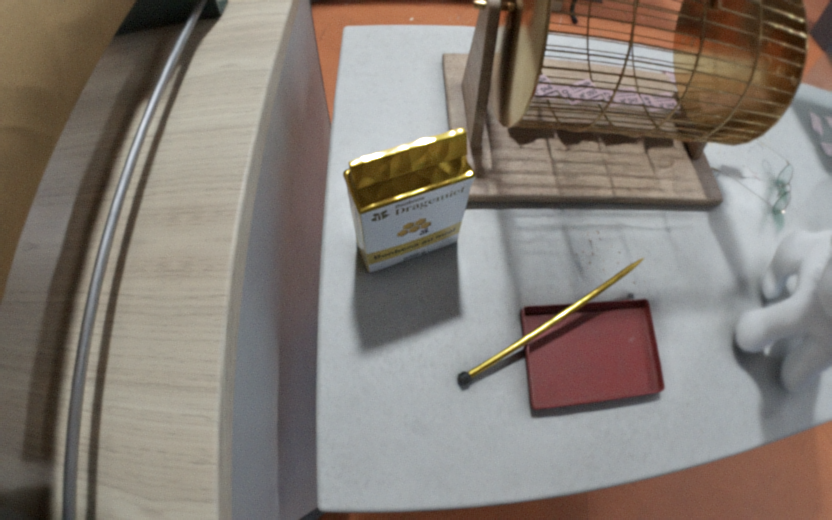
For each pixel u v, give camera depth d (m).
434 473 0.395
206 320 0.283
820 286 0.323
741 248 0.525
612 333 0.462
